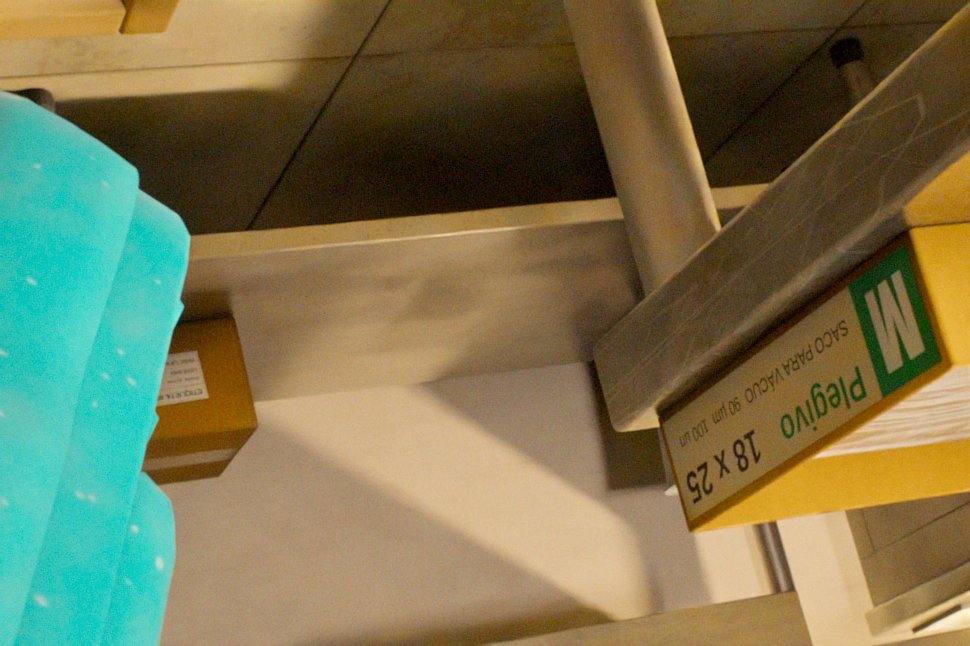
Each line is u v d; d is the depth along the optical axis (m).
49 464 0.076
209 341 2.621
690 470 0.881
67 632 0.072
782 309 0.793
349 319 2.758
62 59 2.390
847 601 3.251
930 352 0.730
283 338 2.768
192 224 2.934
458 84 2.703
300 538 2.999
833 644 3.217
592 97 0.933
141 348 0.087
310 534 3.006
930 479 0.938
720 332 0.822
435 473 3.102
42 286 0.084
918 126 0.694
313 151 2.795
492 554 3.086
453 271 2.677
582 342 3.101
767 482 0.831
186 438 2.579
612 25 0.927
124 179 0.094
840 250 0.745
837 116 3.123
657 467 3.225
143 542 0.079
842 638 3.225
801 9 2.734
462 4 2.494
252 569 2.960
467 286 2.745
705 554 3.200
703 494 0.873
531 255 2.690
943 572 2.962
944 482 0.940
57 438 0.078
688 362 0.847
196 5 2.345
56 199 0.089
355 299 2.690
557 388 3.217
